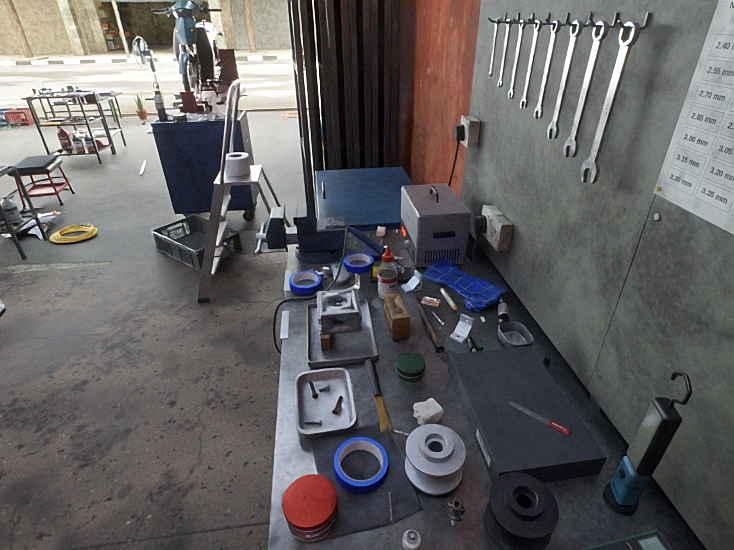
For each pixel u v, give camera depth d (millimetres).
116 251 3408
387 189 2073
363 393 944
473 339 1098
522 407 845
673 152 641
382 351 1061
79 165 5373
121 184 4757
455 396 935
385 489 752
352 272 1381
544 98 987
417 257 1370
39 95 5009
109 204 4256
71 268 3182
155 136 3367
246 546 1512
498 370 933
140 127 7170
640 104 699
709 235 592
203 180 3597
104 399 2094
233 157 2611
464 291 1274
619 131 752
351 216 1800
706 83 577
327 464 794
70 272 3133
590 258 864
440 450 758
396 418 885
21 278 3064
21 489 1694
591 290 869
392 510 720
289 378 984
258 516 1603
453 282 1323
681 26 609
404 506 726
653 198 687
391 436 844
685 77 610
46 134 6802
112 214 4041
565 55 893
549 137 918
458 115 1709
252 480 1728
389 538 682
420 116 2314
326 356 1042
